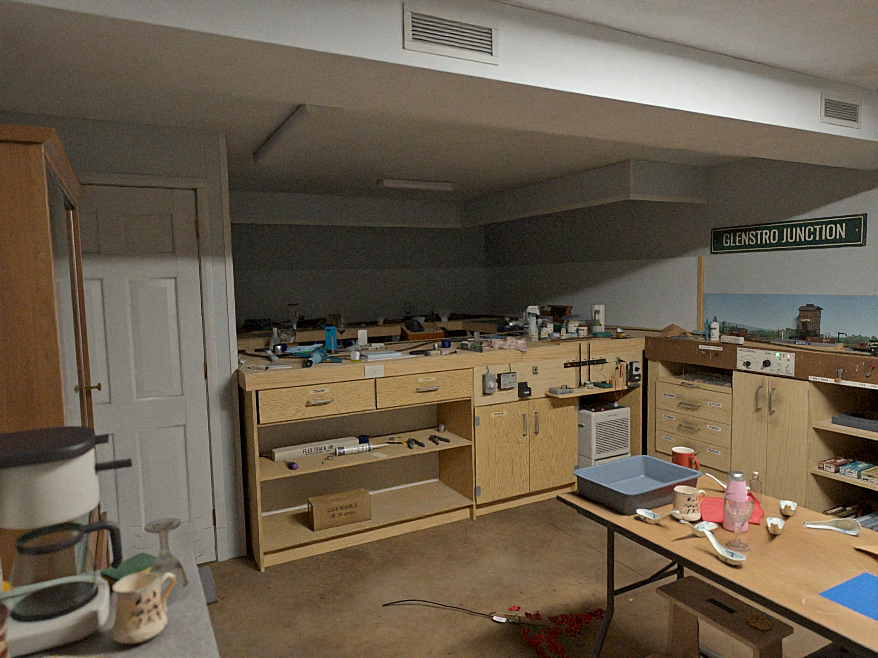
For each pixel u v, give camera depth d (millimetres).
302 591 2871
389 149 3597
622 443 4145
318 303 6282
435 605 2722
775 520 1768
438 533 3490
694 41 2026
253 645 2453
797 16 1845
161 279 2994
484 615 2632
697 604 1862
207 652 955
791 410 3343
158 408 3017
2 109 2617
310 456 3397
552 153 3822
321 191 5216
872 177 3450
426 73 1649
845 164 3227
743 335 4054
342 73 1634
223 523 3190
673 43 2033
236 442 3200
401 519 3435
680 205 4650
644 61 1976
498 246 6956
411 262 6781
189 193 3017
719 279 4383
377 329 5711
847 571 1497
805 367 3243
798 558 1570
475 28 1670
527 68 1761
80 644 984
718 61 2143
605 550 3227
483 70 1691
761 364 3463
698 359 3854
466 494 3729
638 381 4188
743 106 2223
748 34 1976
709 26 1905
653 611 2634
